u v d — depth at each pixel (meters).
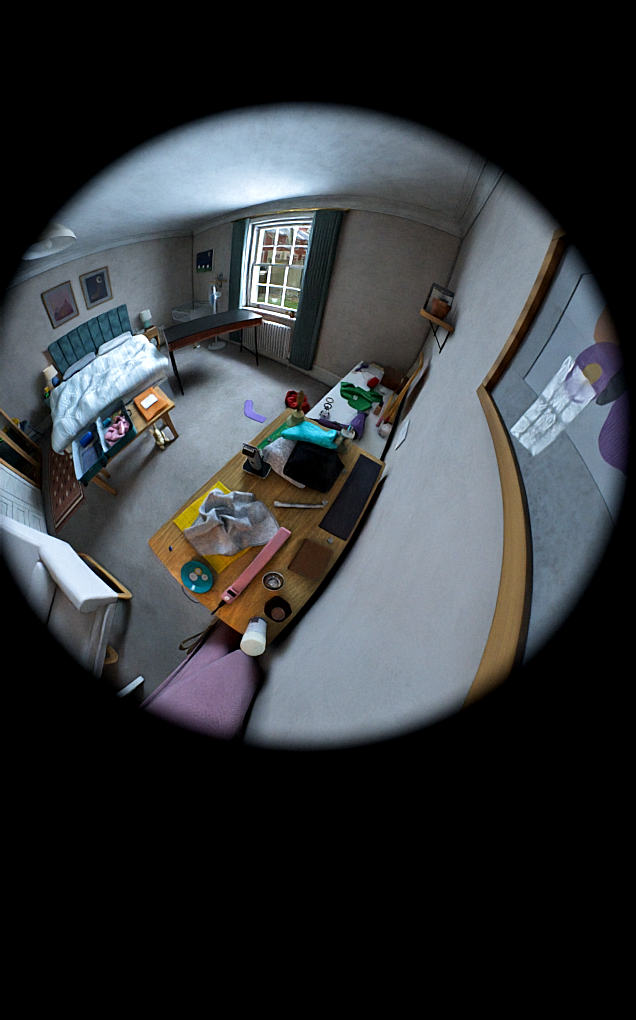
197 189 0.458
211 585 0.318
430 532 0.200
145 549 0.858
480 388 0.208
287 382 2.428
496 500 0.109
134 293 1.677
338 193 0.686
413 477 0.405
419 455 0.447
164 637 0.411
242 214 1.237
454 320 0.560
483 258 0.243
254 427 1.867
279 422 0.758
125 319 1.781
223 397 2.087
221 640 0.235
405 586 0.156
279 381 2.420
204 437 1.688
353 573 0.331
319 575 0.392
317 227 1.108
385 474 0.710
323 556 0.432
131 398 1.353
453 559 0.119
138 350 1.539
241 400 2.093
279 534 0.413
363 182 0.441
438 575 0.121
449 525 0.168
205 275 2.312
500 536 0.078
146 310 2.059
